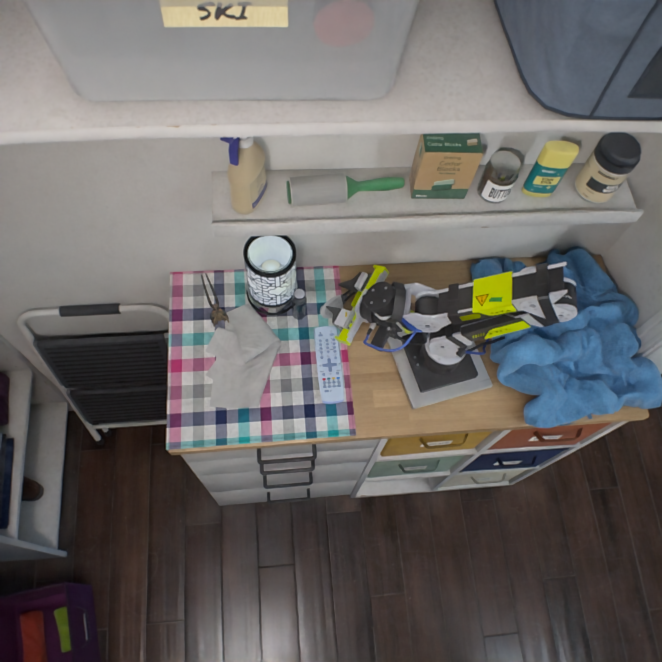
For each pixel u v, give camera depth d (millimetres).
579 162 1196
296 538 2114
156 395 1876
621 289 1489
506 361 1332
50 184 1109
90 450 2180
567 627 2063
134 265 1393
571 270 1473
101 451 2182
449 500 2207
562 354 1337
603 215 1135
